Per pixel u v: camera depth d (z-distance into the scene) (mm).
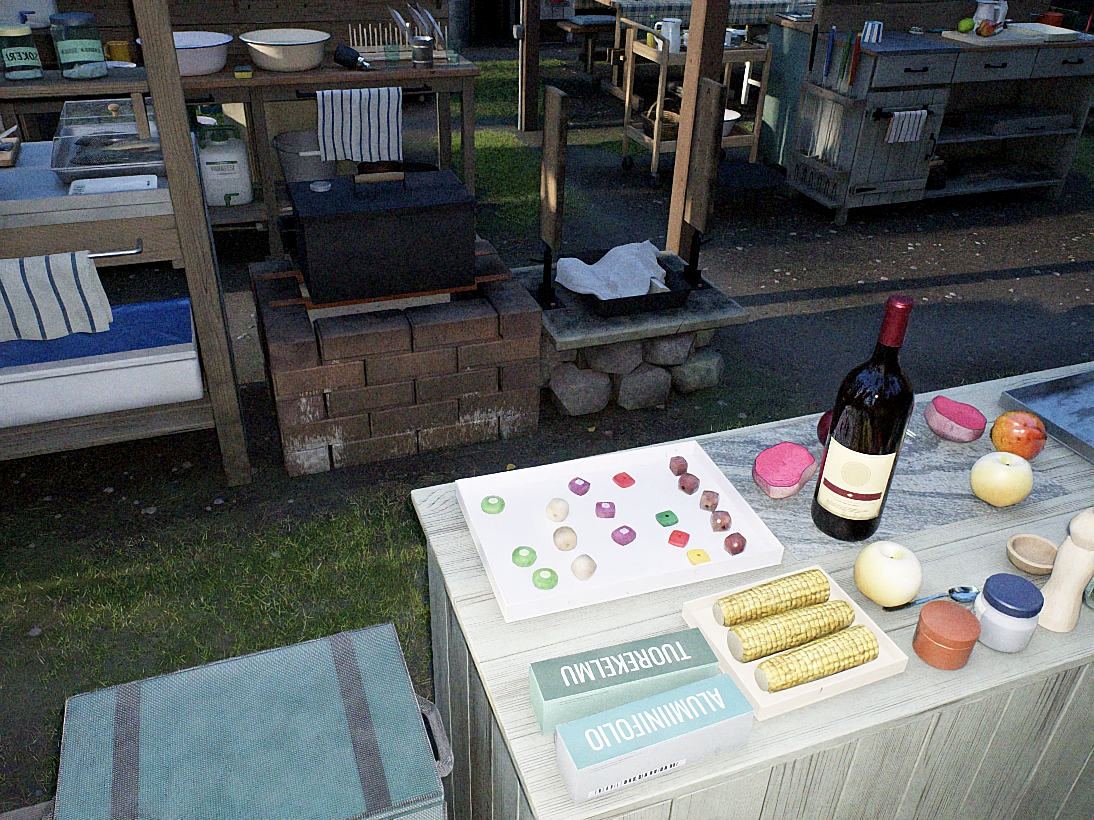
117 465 2724
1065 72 4659
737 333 3600
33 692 1998
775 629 1064
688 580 1187
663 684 996
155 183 2257
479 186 5055
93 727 1105
